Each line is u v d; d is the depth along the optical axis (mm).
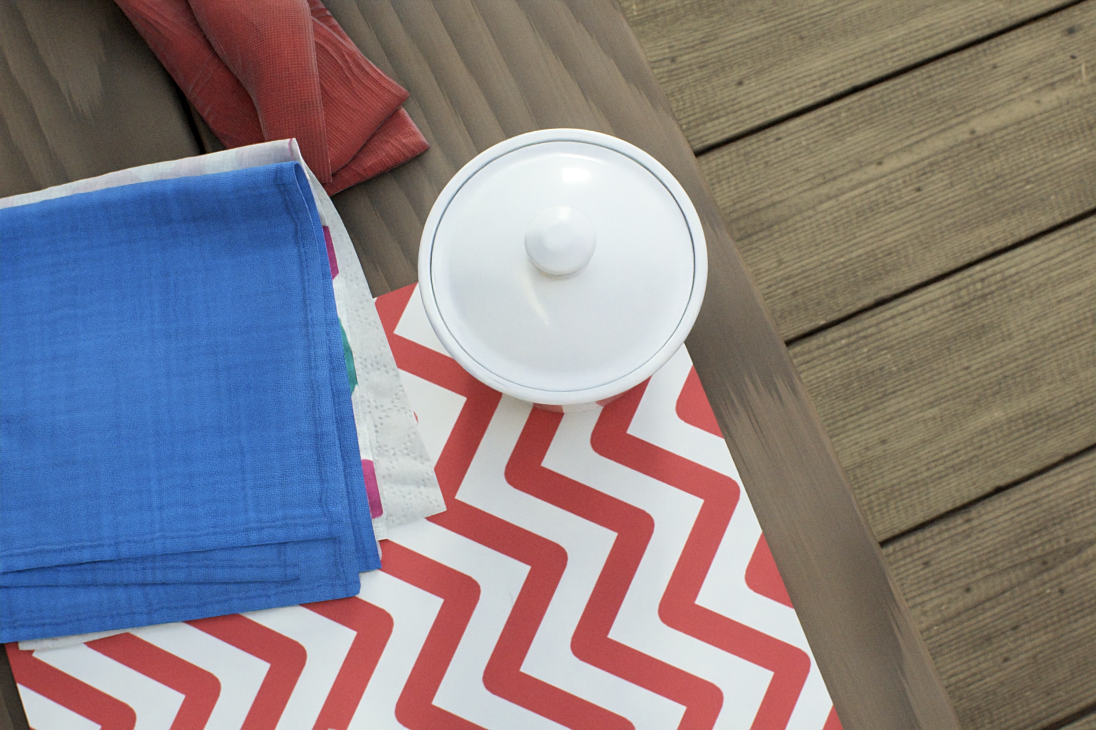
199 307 621
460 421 617
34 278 627
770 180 1570
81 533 598
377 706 591
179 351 615
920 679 589
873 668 591
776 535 605
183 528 597
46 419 610
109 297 624
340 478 603
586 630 595
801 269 1546
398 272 636
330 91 645
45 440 607
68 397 612
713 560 600
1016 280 1536
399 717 589
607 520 605
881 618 596
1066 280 1534
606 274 534
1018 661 1445
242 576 596
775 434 615
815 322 1533
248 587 598
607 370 538
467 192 556
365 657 595
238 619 601
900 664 591
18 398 613
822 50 1603
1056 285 1533
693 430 613
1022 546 1472
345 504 601
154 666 597
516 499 608
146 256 627
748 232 1557
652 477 609
